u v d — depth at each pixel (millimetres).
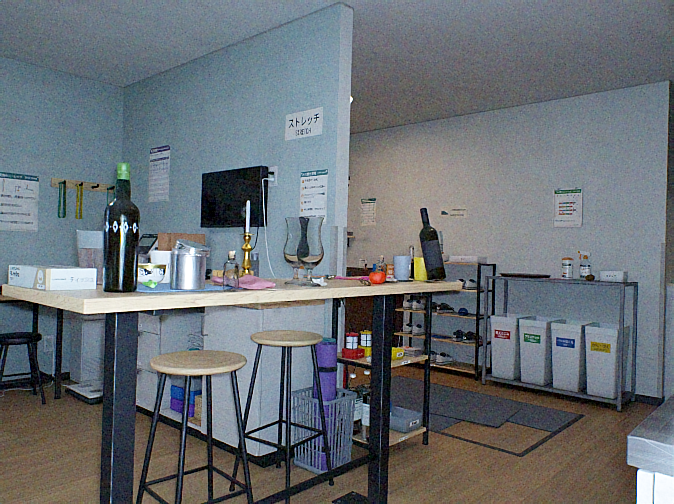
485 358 4385
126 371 1331
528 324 4175
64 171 4130
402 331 5237
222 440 2707
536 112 4552
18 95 3883
